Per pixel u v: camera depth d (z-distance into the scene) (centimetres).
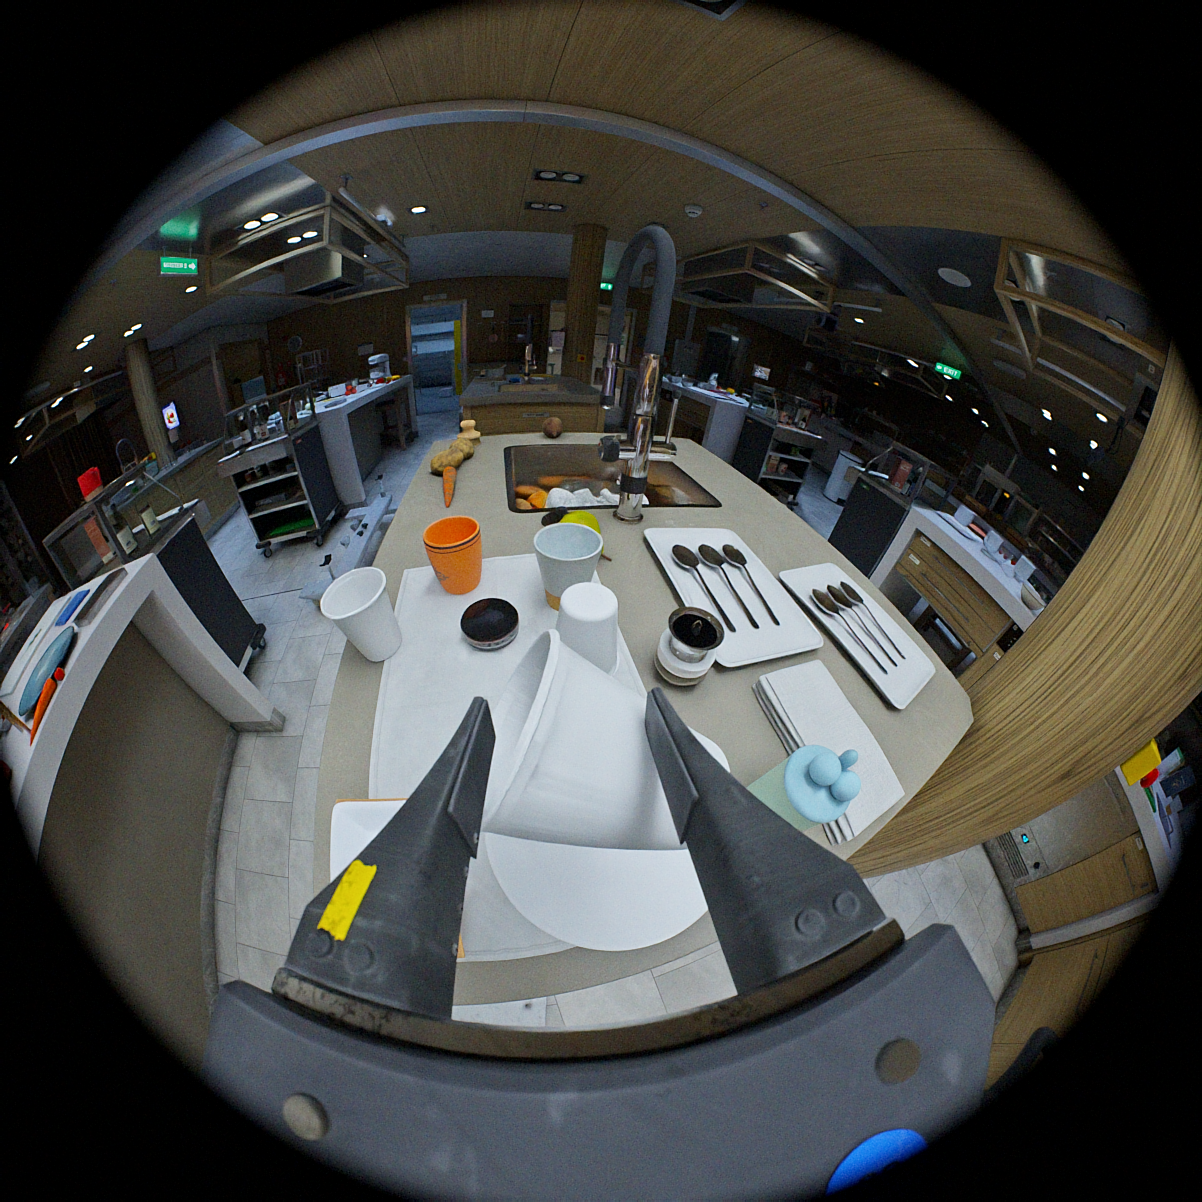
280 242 67.5
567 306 226.8
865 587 56.3
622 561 51.3
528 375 208.7
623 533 57.6
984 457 387.4
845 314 238.0
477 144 49.9
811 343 542.7
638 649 38.8
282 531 172.8
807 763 19.9
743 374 612.2
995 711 28.9
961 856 73.1
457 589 40.8
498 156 63.4
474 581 41.7
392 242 159.9
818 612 47.1
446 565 37.2
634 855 21.8
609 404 62.8
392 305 342.8
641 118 38.4
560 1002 51.9
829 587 51.3
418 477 69.9
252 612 135.5
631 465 53.0
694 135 45.4
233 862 49.3
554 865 20.6
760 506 76.5
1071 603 17.5
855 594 51.4
